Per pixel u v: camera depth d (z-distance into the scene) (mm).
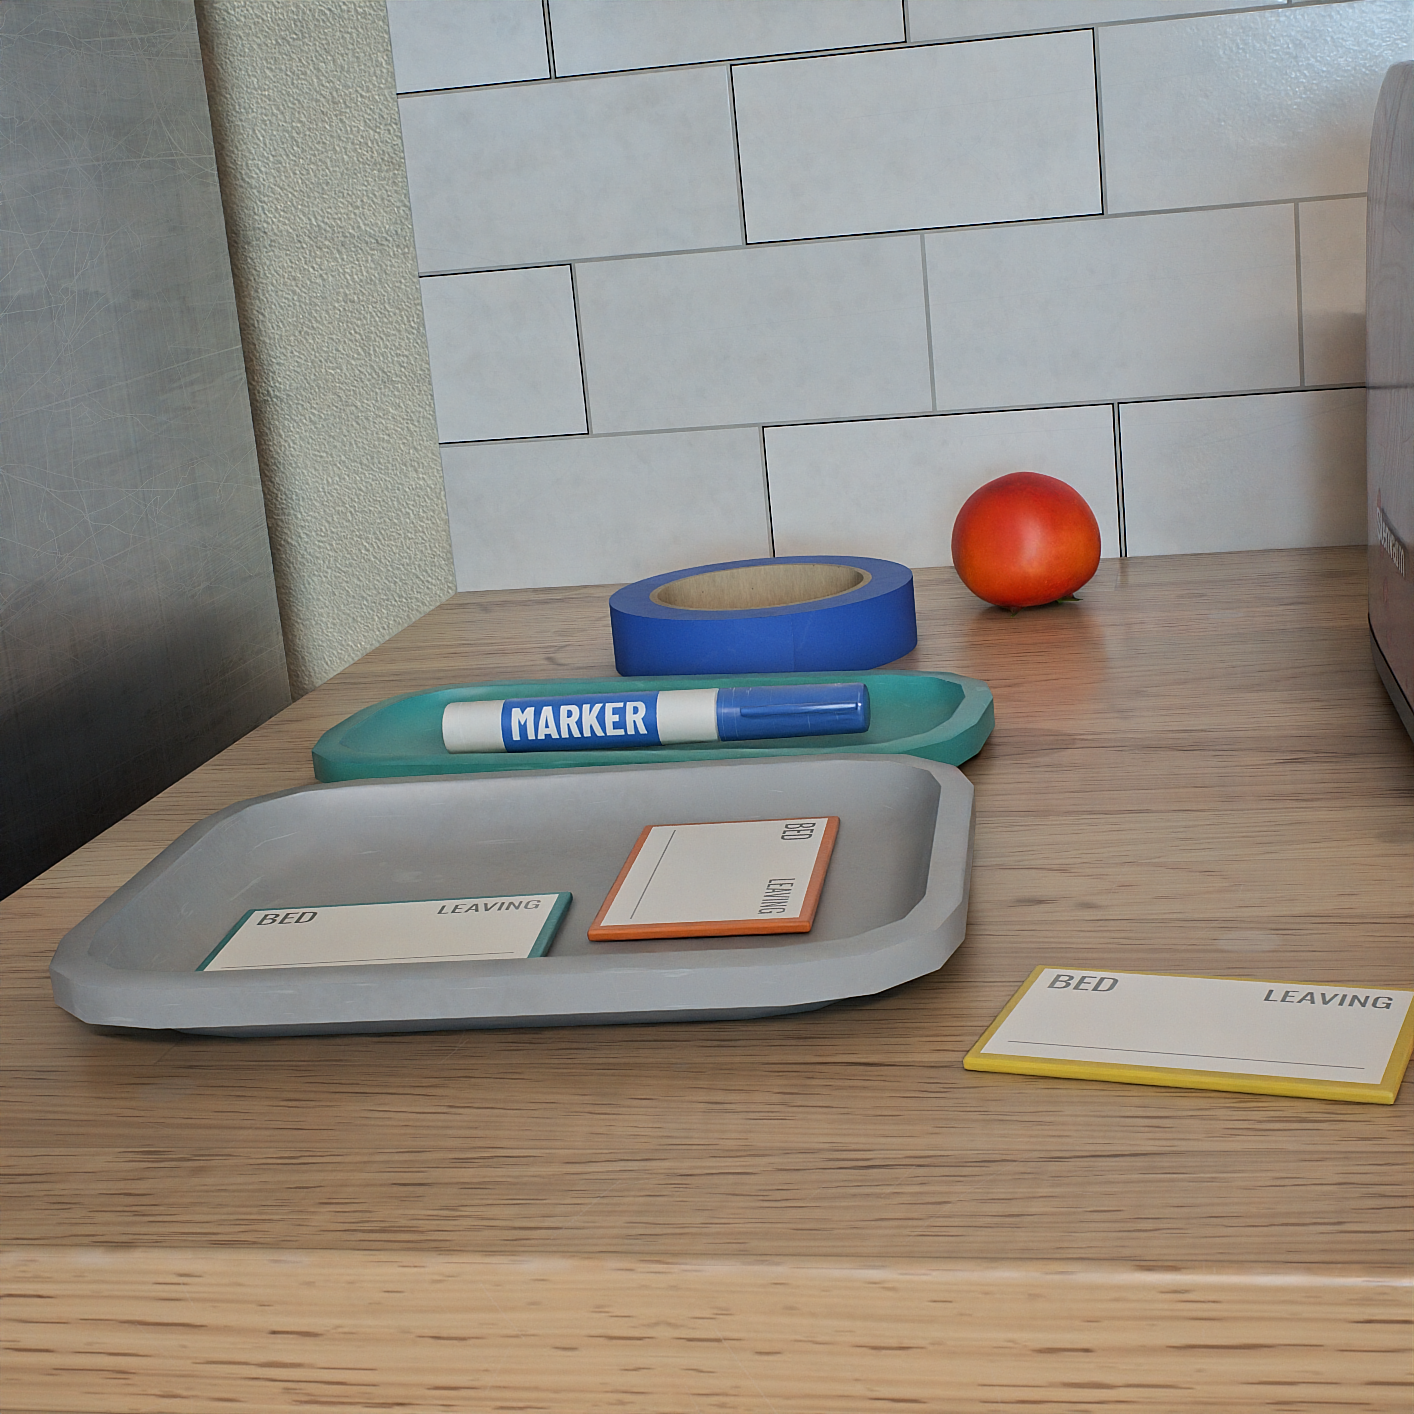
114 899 575
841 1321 402
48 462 834
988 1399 400
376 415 1050
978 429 981
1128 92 935
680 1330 409
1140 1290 389
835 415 992
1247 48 922
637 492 1019
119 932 561
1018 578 874
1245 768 663
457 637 945
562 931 573
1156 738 702
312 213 1033
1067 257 956
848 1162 438
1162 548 978
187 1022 512
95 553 865
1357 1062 453
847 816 631
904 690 750
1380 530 693
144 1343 433
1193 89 930
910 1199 421
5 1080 519
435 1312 419
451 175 1000
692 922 558
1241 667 777
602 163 986
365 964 512
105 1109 498
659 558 1024
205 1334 430
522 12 977
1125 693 758
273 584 1024
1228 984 499
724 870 594
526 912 577
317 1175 455
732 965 492
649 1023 516
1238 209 938
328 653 1084
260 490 1014
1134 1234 401
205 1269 426
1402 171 630
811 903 563
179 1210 445
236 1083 505
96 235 876
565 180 991
